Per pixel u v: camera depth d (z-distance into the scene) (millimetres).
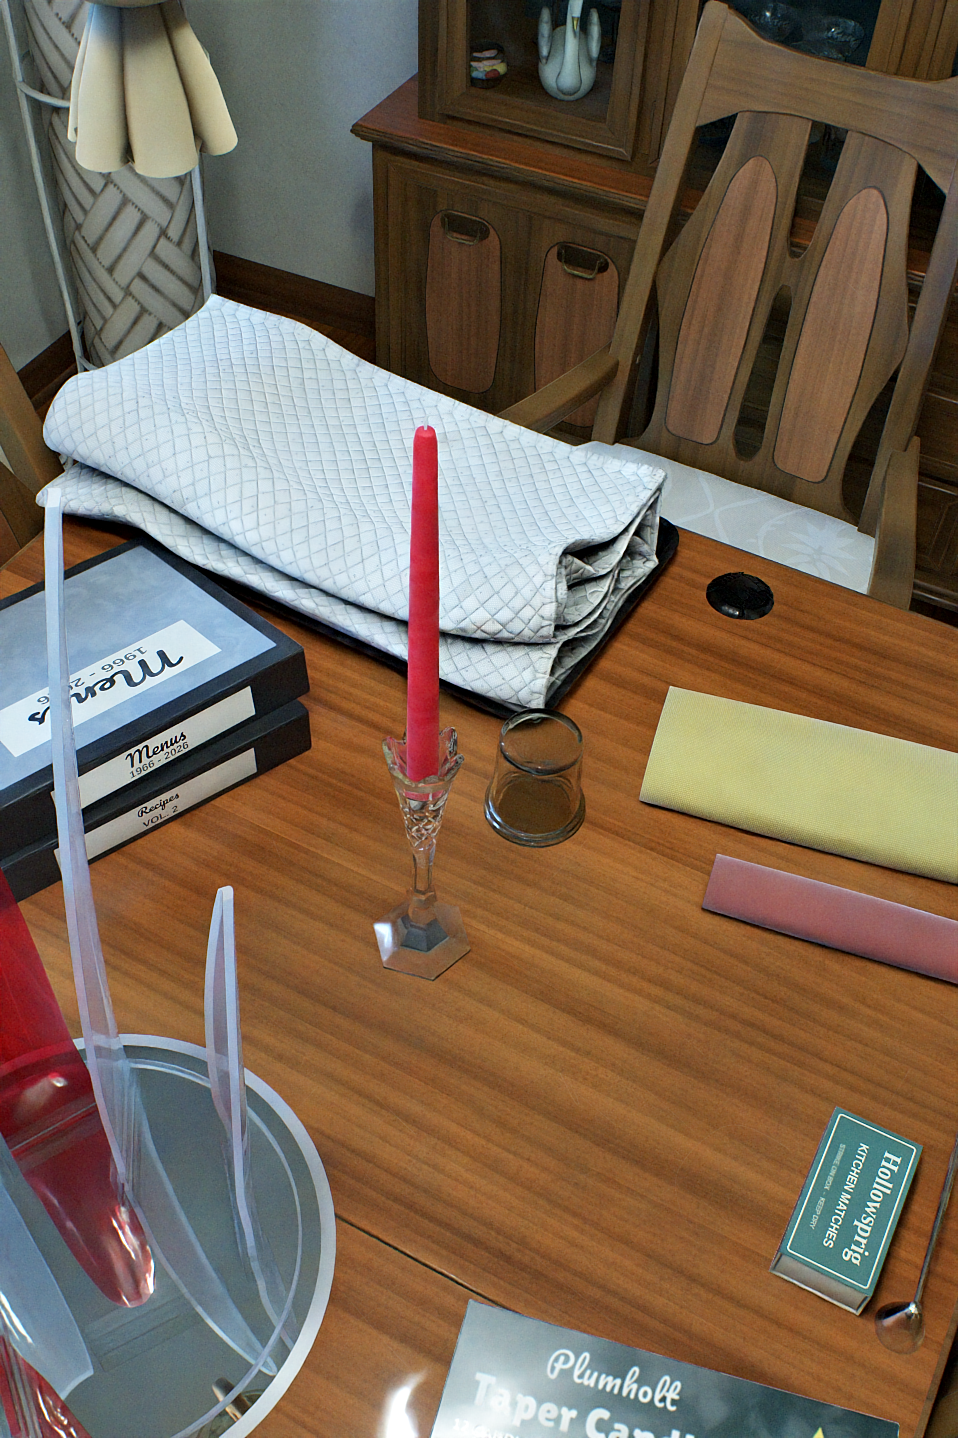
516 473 1365
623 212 2085
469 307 2310
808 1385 911
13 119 2463
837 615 1392
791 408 1845
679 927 1144
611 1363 864
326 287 2965
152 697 1163
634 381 1948
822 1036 1082
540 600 1190
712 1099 1045
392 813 1211
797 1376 914
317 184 2803
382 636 1256
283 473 1316
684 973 1116
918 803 1180
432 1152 1010
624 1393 853
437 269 2286
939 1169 1013
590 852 1191
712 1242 973
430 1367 912
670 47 1891
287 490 1300
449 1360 915
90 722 1145
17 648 1243
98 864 1166
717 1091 1049
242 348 1441
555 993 1100
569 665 1292
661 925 1145
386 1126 1022
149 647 1221
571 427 2389
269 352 1439
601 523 1276
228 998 731
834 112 1632
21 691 1190
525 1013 1087
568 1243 969
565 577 1201
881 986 1113
